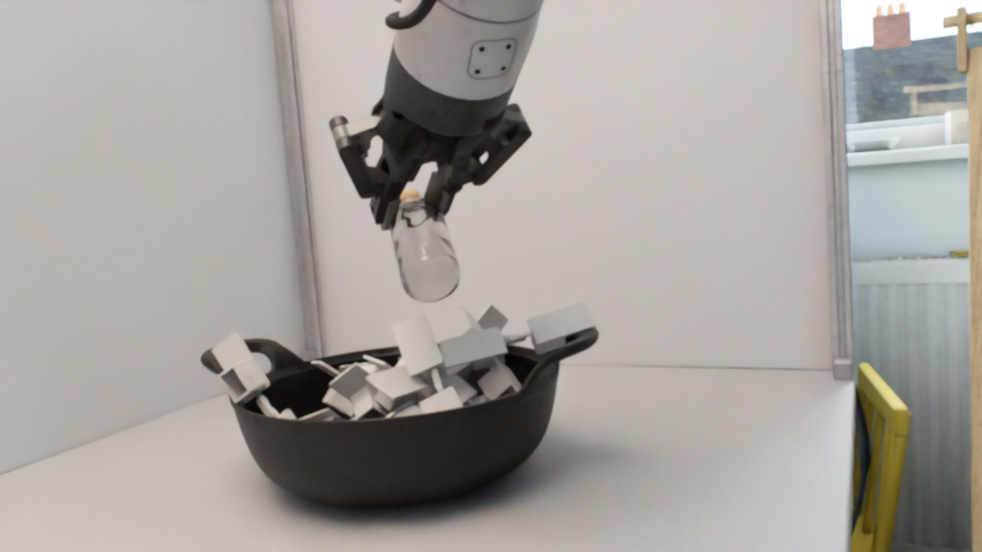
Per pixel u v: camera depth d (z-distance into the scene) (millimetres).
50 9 760
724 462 592
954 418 1535
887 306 1561
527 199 950
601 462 613
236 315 971
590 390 828
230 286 963
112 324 812
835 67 779
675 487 552
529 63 929
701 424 687
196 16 927
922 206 1602
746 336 864
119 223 823
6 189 716
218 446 735
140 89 852
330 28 1035
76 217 778
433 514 539
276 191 1044
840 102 781
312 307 1076
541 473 600
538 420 558
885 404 1213
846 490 524
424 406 550
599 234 919
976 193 1125
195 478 651
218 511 575
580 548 472
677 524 494
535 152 939
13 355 717
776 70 820
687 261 881
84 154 788
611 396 799
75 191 778
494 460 531
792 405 720
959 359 1523
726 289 867
